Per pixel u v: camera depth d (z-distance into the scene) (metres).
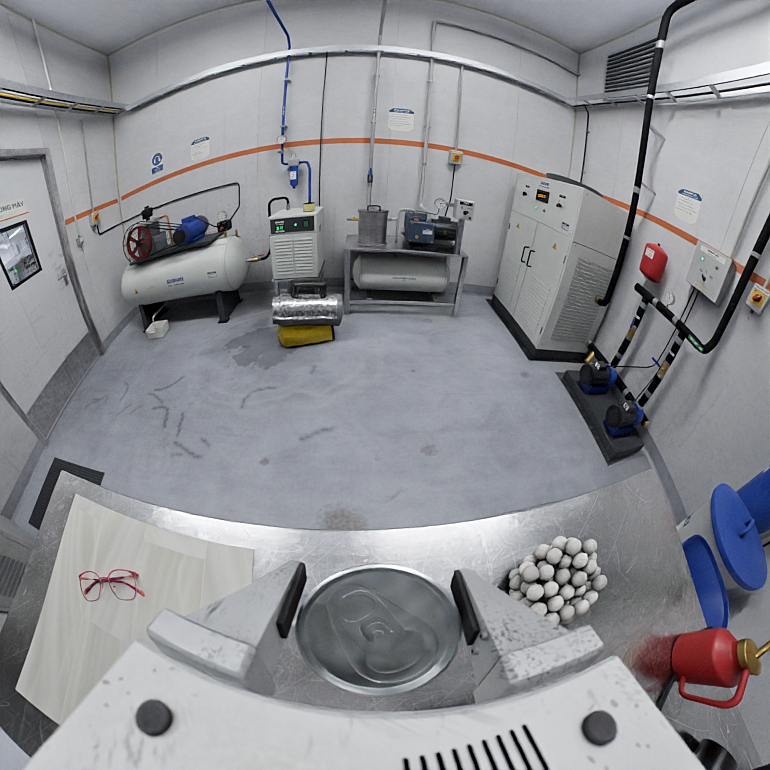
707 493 0.692
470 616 0.061
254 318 2.273
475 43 0.873
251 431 1.428
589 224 1.281
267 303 2.477
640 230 1.190
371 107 1.481
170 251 1.662
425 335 2.177
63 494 0.224
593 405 1.611
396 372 1.840
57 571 0.127
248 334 2.092
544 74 0.982
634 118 0.670
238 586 0.231
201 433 1.378
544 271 1.782
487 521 0.315
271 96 1.263
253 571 0.250
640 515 0.286
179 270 1.799
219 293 2.073
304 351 1.954
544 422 1.580
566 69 0.854
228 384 1.675
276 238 1.879
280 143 1.572
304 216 1.786
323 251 2.355
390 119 1.577
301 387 1.695
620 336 1.681
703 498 0.716
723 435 0.645
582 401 1.688
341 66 1.127
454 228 2.030
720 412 0.687
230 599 0.055
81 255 1.235
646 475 0.342
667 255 0.998
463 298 2.743
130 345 1.972
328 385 1.720
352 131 1.648
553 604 0.174
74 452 1.051
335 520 1.121
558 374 1.944
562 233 1.504
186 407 1.502
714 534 0.284
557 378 1.909
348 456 1.369
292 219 1.789
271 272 2.527
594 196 1.129
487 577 0.260
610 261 1.450
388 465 1.344
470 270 2.650
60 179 0.614
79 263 1.239
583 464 1.342
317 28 0.761
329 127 1.598
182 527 0.269
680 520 0.864
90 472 0.997
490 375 1.876
